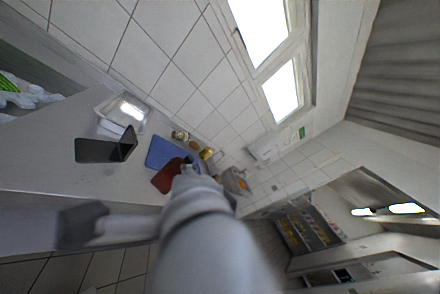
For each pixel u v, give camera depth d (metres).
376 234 2.565
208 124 0.893
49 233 0.525
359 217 2.880
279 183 1.490
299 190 1.309
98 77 0.514
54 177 0.236
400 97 0.802
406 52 0.634
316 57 0.720
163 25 0.462
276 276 2.112
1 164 0.194
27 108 0.314
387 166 0.951
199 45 0.538
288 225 3.803
